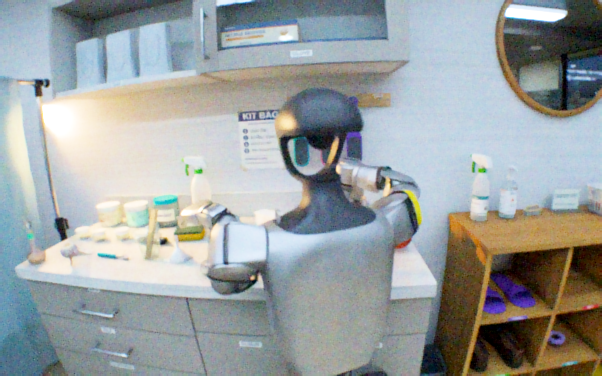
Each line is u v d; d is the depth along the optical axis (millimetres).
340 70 1018
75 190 1298
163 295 772
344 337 485
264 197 1214
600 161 1085
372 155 1163
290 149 1181
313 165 1189
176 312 781
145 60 986
